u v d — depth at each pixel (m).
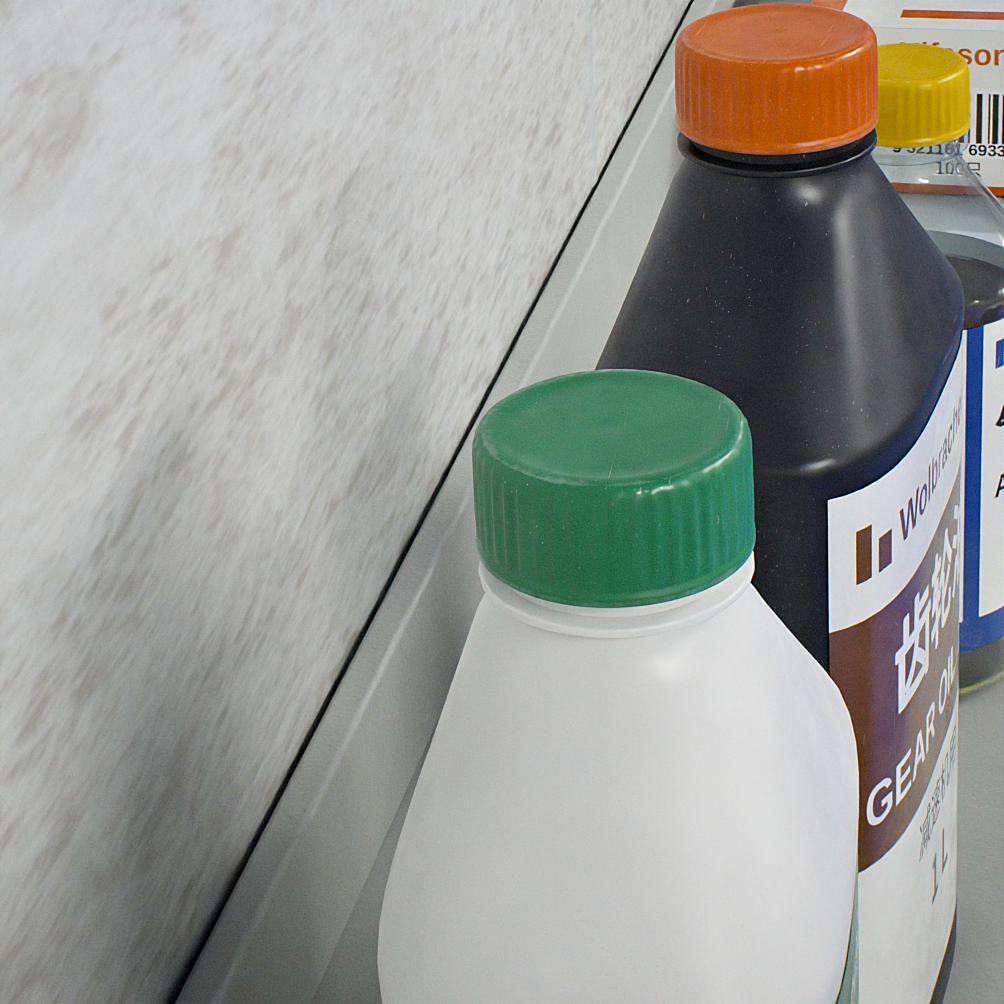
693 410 0.385
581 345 0.910
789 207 0.526
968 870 0.668
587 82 0.962
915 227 0.555
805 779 0.387
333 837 0.647
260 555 0.622
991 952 0.639
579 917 0.365
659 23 1.098
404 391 0.739
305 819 0.627
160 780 0.564
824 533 0.514
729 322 0.520
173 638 0.568
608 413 0.386
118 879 0.543
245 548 0.611
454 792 0.381
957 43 1.035
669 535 0.368
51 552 0.502
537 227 0.892
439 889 0.375
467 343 0.806
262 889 0.603
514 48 0.849
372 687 0.677
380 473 0.719
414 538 0.756
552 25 0.902
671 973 0.361
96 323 0.518
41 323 0.492
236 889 0.604
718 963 0.362
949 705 0.592
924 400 0.532
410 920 0.378
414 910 0.378
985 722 0.726
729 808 0.371
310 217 0.649
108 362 0.525
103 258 0.520
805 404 0.512
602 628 0.373
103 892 0.535
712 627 0.380
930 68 0.691
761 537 0.514
